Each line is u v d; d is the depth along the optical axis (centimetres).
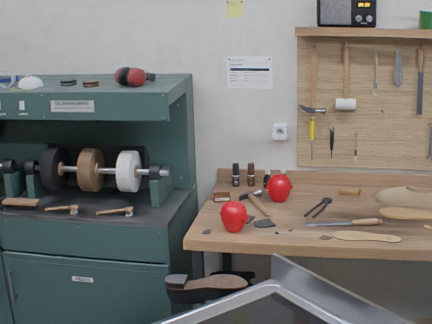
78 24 306.4
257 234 253.1
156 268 270.6
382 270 314.1
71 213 277.3
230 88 301.7
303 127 298.7
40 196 298.4
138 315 279.6
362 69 285.6
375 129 292.4
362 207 275.7
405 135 290.5
